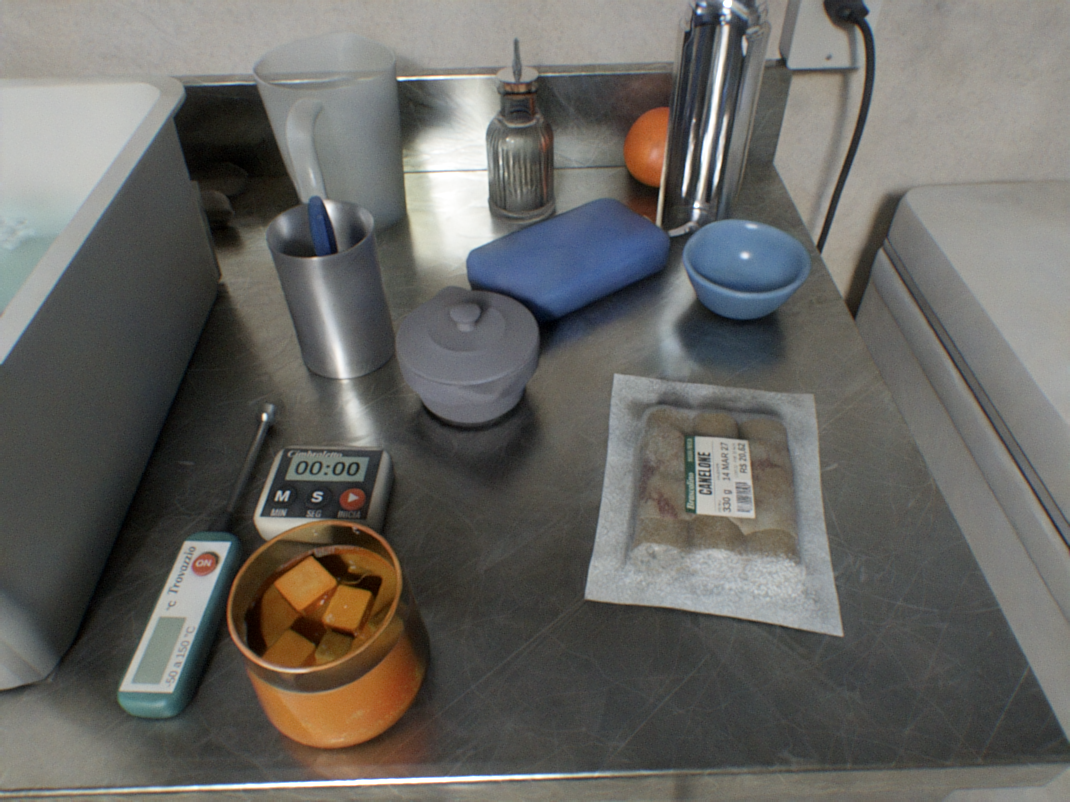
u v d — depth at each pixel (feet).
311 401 1.849
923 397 2.329
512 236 2.143
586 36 2.441
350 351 1.849
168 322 1.809
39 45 2.418
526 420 1.792
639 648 1.382
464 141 2.567
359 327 1.815
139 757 1.262
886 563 1.499
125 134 1.923
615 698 1.318
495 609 1.443
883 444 1.719
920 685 1.325
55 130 1.909
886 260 2.559
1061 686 1.754
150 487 1.668
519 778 1.232
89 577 1.450
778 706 1.303
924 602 1.438
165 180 1.791
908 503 1.602
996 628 1.398
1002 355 1.940
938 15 2.423
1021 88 2.597
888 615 1.420
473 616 1.434
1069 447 1.711
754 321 2.035
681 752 1.252
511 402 1.774
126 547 1.558
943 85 2.583
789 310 2.066
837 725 1.279
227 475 1.688
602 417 1.794
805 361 1.920
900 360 2.466
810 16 2.275
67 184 2.004
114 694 1.339
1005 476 1.930
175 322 1.850
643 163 2.403
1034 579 1.837
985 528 2.030
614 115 2.517
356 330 1.815
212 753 1.264
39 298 1.234
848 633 1.396
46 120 1.892
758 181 2.556
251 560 1.198
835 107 2.628
